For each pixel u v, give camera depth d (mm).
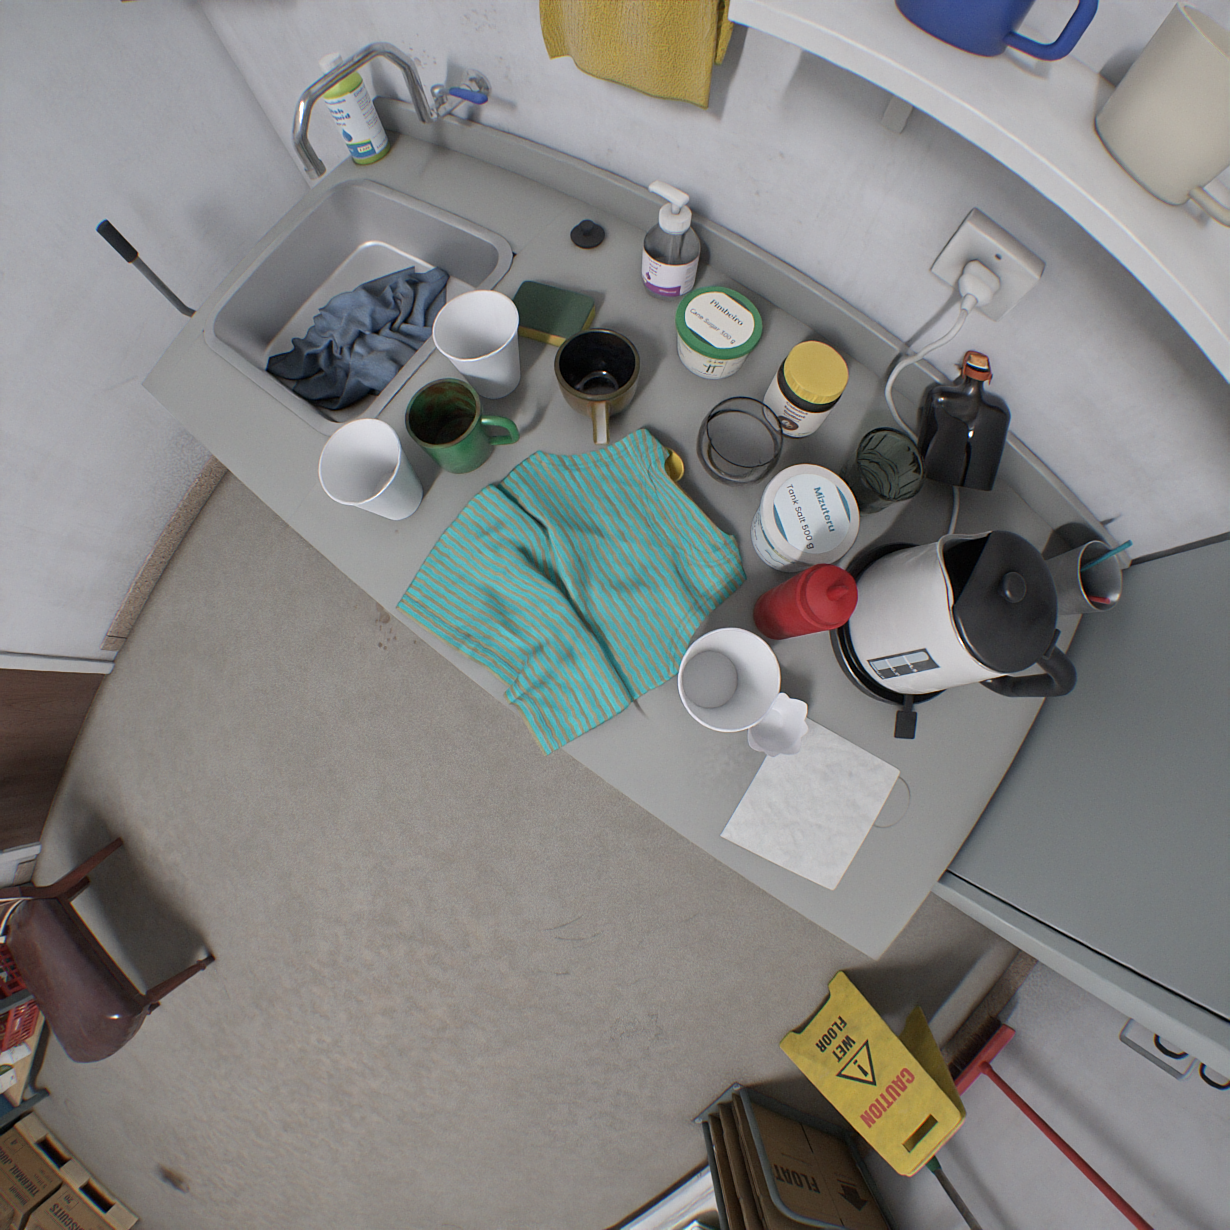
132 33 489
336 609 1572
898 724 574
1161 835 323
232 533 1612
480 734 1522
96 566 1326
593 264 688
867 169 421
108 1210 1285
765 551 603
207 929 1478
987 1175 819
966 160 337
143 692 1570
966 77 180
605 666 616
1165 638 441
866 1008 1230
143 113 644
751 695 564
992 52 177
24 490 958
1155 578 500
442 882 1481
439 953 1457
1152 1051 697
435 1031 1427
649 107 503
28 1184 1022
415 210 711
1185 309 171
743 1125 1206
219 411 689
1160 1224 371
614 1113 1376
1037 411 529
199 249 1030
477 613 635
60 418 960
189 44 599
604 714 615
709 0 286
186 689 1565
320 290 848
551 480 653
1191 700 364
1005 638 401
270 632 1573
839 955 1414
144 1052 1420
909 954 1401
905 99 198
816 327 658
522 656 634
